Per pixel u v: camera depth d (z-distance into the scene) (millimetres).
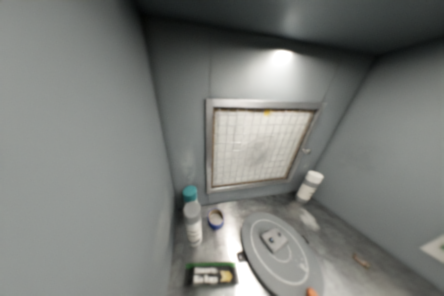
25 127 65
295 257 365
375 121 411
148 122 251
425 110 322
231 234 455
